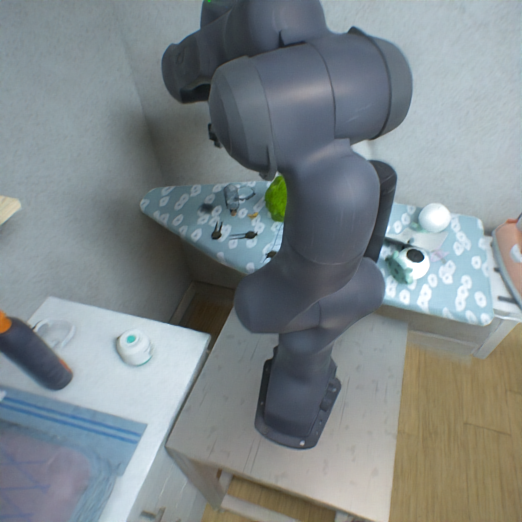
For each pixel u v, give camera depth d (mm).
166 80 675
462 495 1450
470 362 1809
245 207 1174
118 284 1324
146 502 802
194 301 1973
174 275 1743
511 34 868
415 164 1161
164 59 664
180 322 1888
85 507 652
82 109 1005
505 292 1019
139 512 777
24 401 825
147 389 850
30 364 742
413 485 1464
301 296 518
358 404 845
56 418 804
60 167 972
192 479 1002
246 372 884
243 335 946
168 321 1784
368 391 866
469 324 1674
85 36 968
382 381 882
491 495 1455
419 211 1192
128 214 1296
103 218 1174
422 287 993
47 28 859
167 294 1713
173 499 973
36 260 959
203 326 1878
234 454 770
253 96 340
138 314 1500
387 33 923
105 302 1273
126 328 948
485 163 1107
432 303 961
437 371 1771
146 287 1517
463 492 1457
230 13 453
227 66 352
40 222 946
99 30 1009
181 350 914
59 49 901
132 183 1283
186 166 1392
